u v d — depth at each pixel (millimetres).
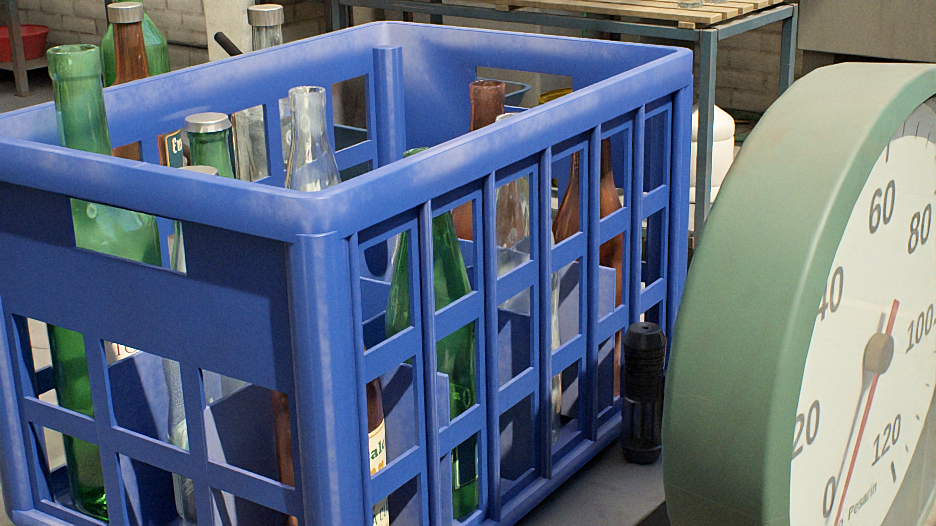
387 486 716
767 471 583
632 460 923
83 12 6616
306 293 632
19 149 724
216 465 723
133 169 676
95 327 747
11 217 761
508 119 754
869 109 610
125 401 789
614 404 945
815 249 575
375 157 1105
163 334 715
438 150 693
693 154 3503
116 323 735
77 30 6688
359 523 686
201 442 724
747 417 583
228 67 941
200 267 681
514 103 3313
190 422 725
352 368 659
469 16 3535
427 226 692
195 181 652
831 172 590
